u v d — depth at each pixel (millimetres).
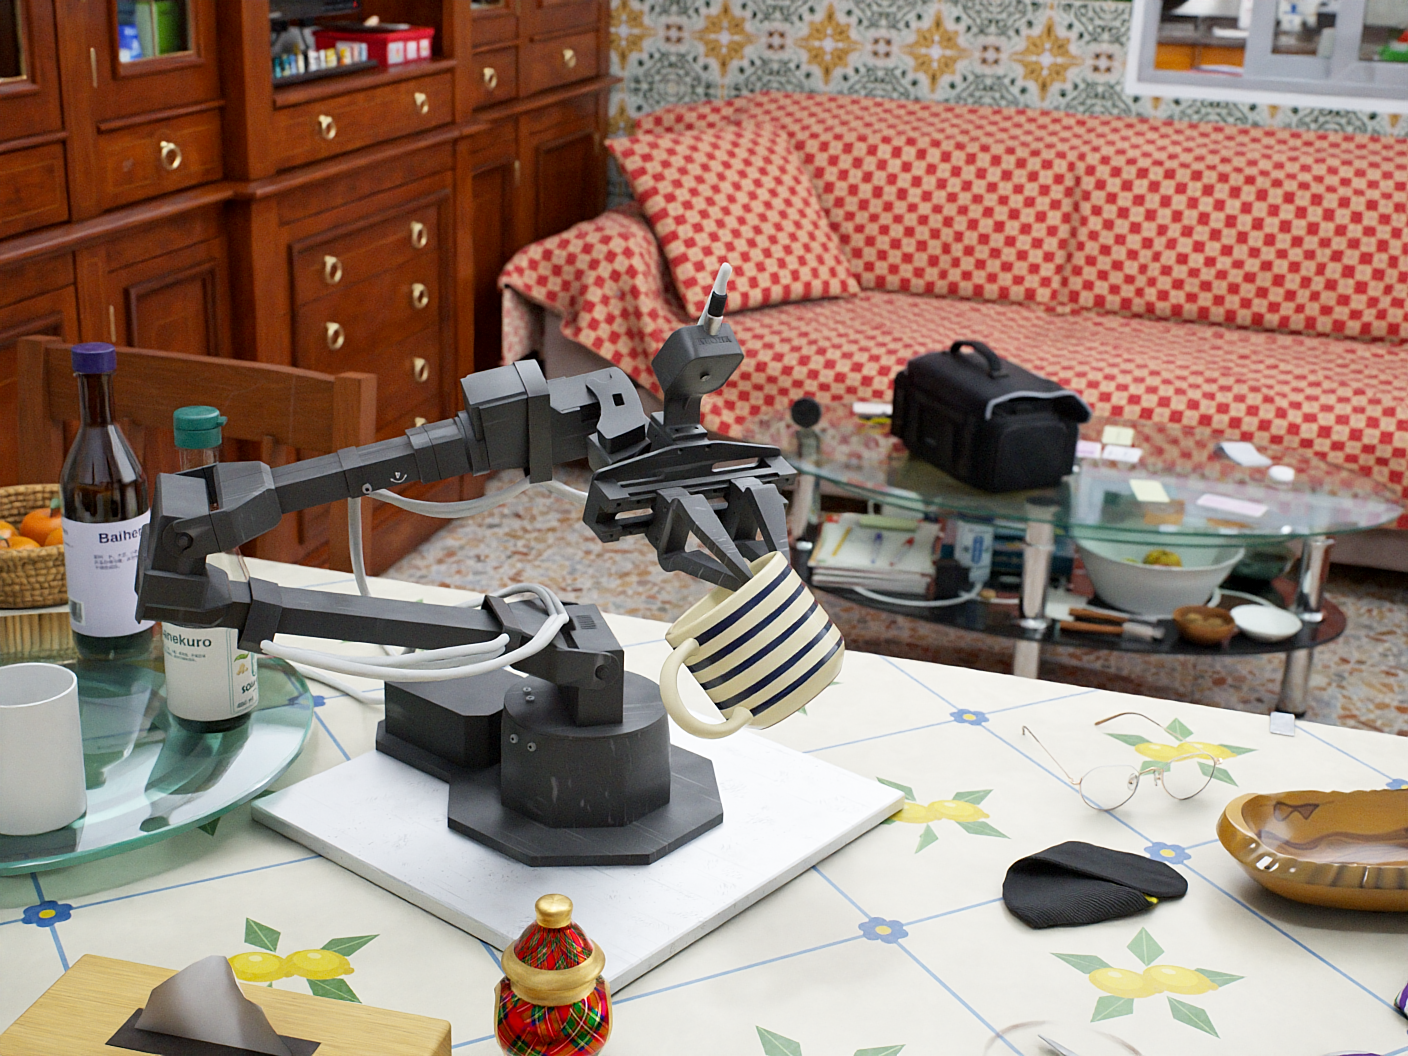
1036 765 1522
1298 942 1284
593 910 1261
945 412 3241
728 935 1264
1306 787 1504
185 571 1216
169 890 1290
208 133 3131
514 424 1266
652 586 3884
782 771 1464
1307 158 4392
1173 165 4425
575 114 4761
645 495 1196
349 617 1285
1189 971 1244
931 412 3285
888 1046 1152
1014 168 4519
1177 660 3625
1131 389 3979
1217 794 1486
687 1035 1155
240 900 1281
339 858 1327
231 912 1267
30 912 1257
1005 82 4732
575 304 4238
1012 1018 1186
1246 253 4359
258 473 1252
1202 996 1217
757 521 1207
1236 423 3890
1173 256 4407
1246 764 1539
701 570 1185
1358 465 3836
